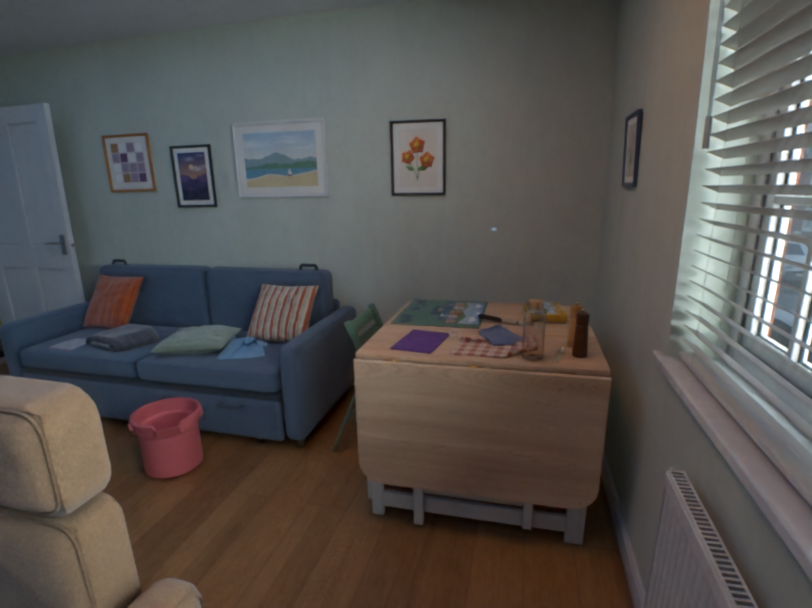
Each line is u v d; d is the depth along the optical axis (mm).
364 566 1695
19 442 723
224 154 3088
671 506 1054
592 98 2494
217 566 1697
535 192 2689
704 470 1056
